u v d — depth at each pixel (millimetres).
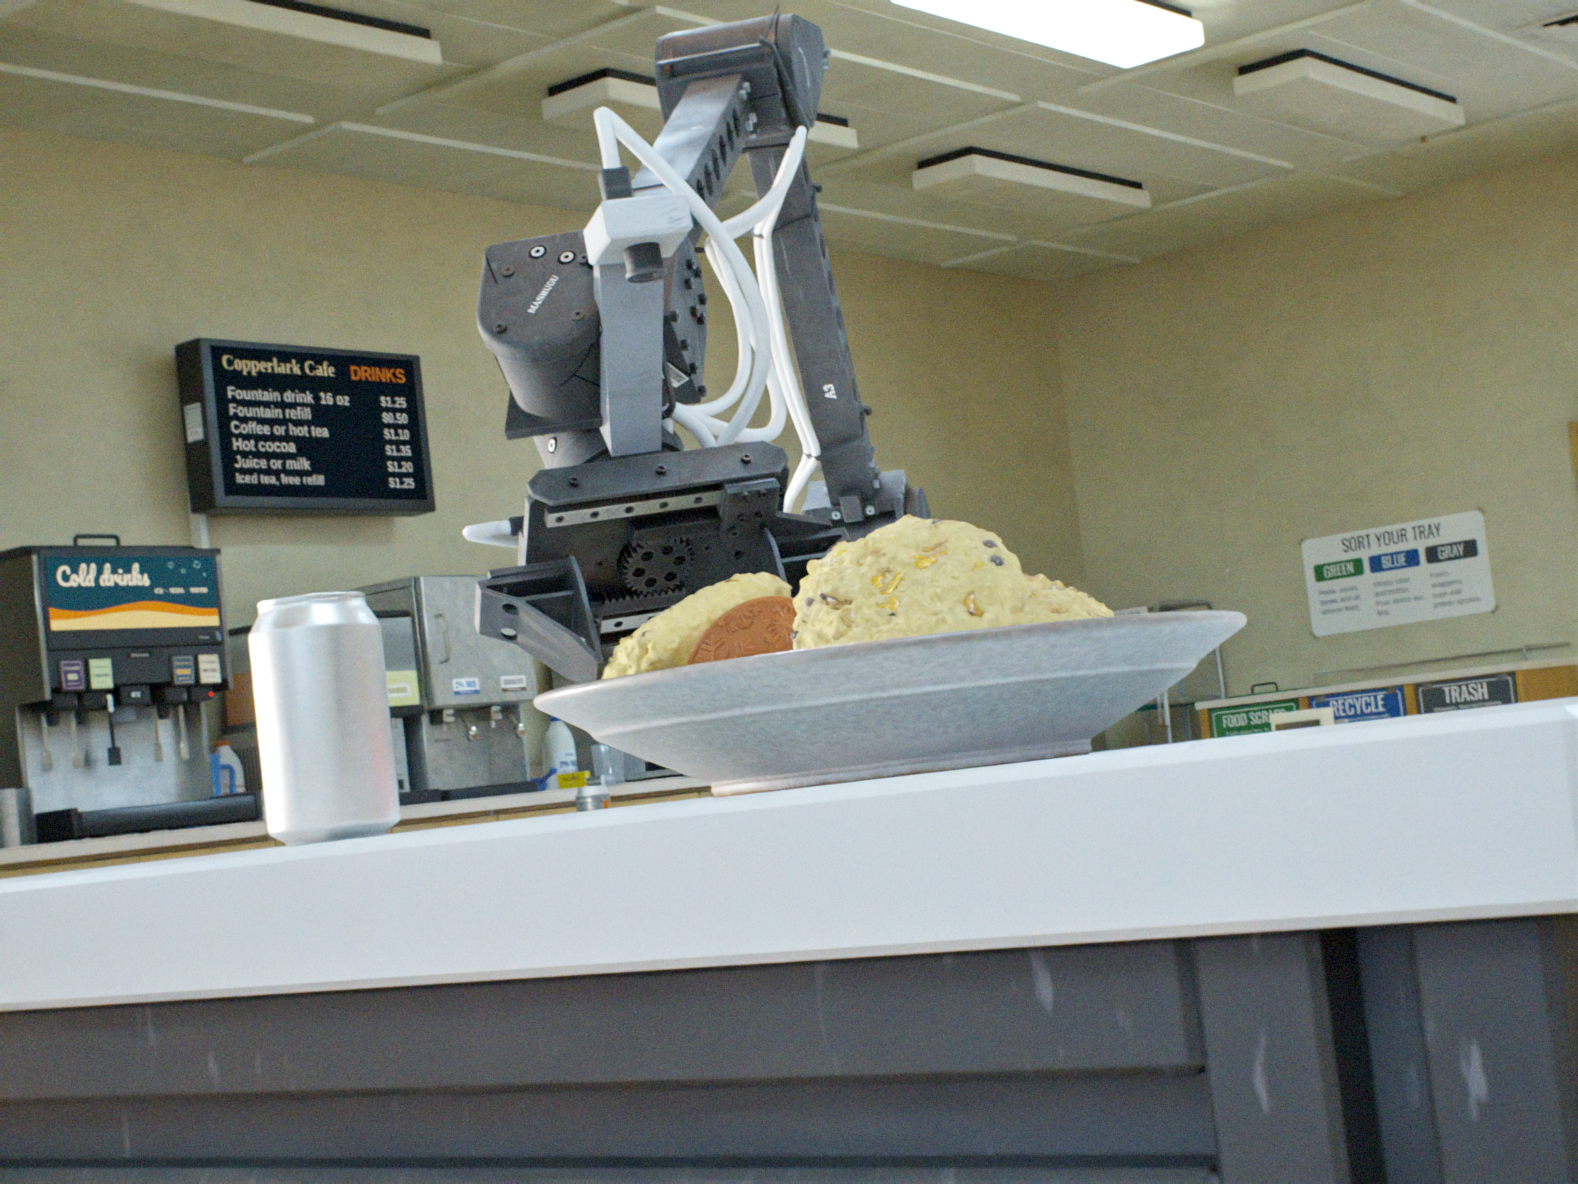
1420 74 8996
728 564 1129
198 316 8122
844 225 10358
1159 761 318
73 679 6793
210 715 7957
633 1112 400
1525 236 10684
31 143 7711
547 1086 397
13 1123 500
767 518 1100
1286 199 10856
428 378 8871
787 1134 382
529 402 1113
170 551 7098
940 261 11320
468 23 7179
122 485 7810
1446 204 10893
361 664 1298
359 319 8655
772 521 1102
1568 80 9338
